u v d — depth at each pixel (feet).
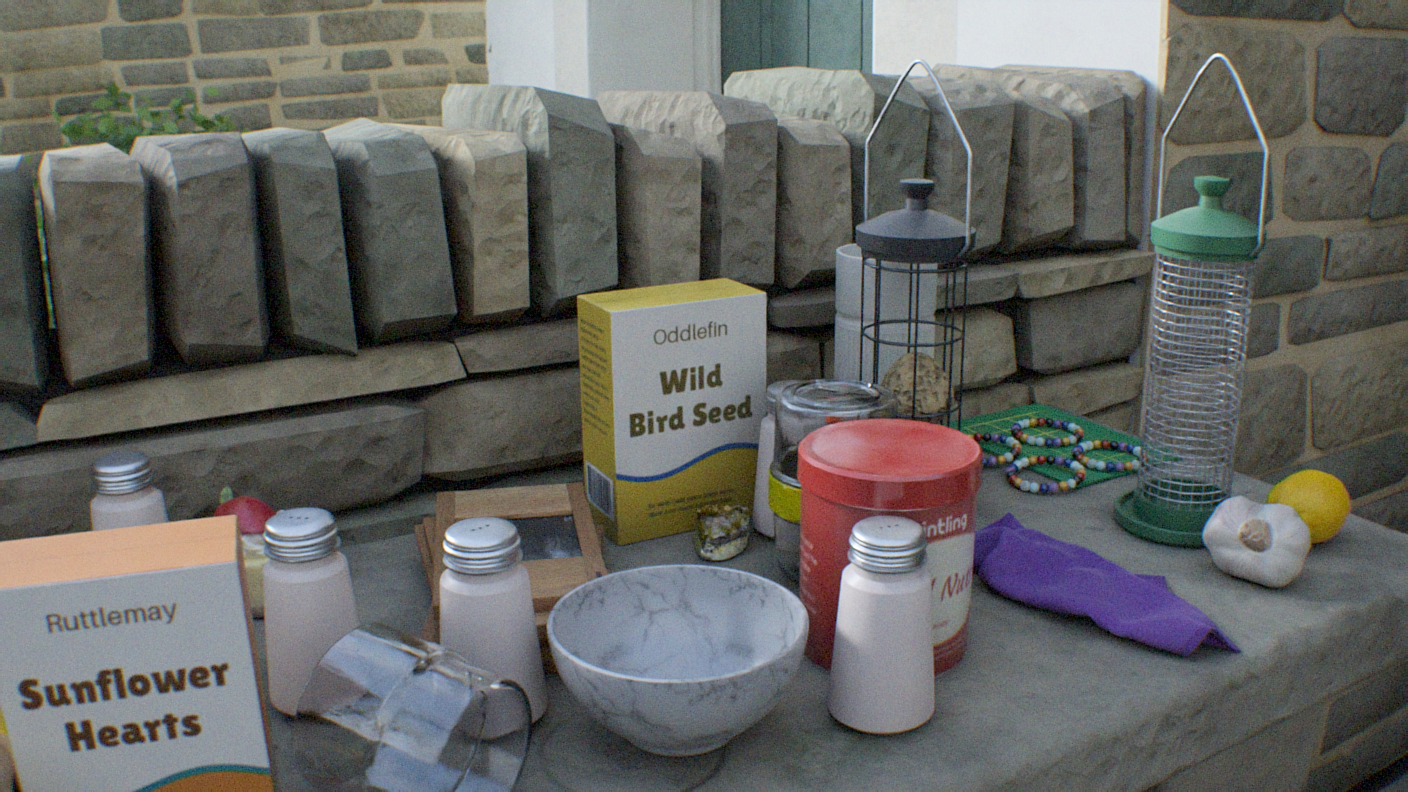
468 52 15.849
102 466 2.416
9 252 2.597
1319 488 2.766
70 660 1.622
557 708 2.236
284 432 2.904
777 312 3.532
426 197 2.978
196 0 14.068
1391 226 4.932
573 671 1.964
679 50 8.265
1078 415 3.829
